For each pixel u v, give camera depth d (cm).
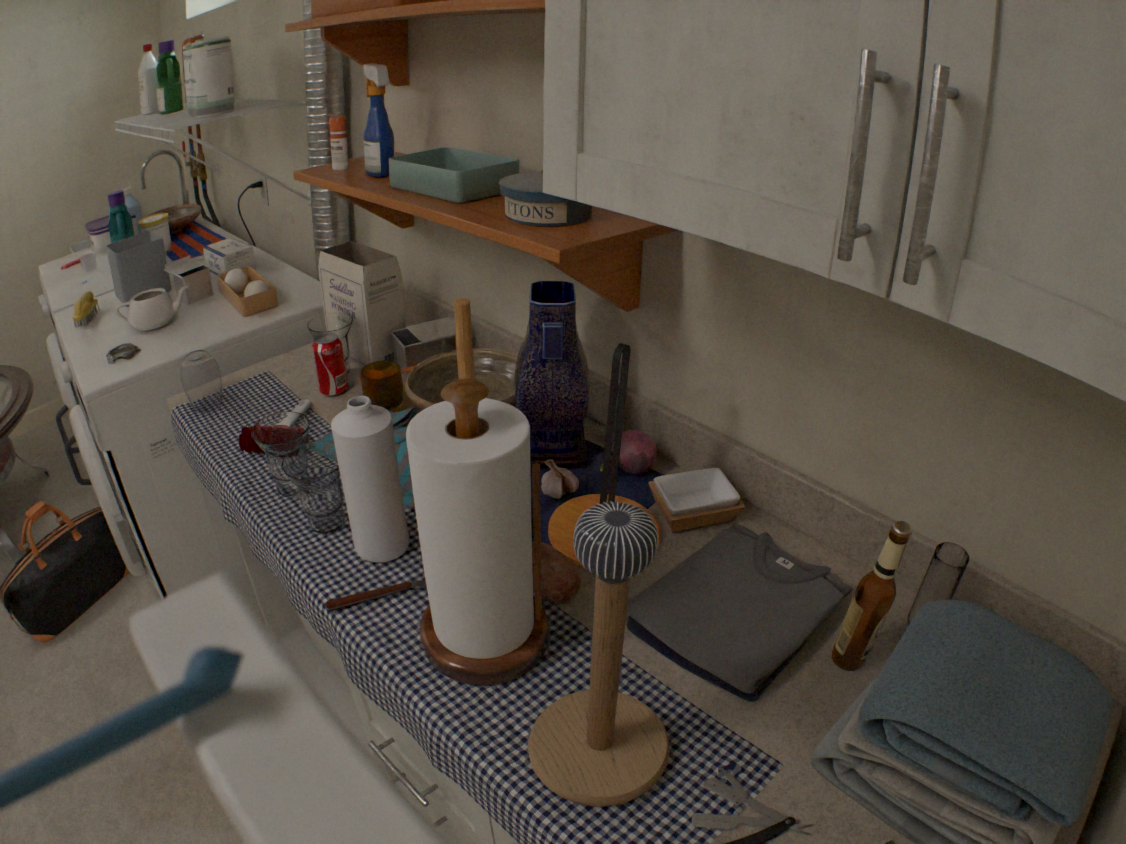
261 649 10.9
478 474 68.8
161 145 292.1
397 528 99.4
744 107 58.8
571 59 69.4
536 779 72.1
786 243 60.7
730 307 106.2
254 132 210.6
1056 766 52.4
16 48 212.4
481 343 152.9
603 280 110.0
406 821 8.5
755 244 63.1
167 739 163.1
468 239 146.4
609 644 63.5
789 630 87.2
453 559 74.5
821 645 89.1
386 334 148.3
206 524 164.5
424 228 156.7
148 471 147.5
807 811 68.0
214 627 11.1
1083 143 38.9
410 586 95.5
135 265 166.5
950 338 82.2
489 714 79.7
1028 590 83.6
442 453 69.1
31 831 126.3
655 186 68.6
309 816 8.3
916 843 62.5
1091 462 72.3
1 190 237.7
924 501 93.0
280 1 170.4
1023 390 76.8
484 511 71.3
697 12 57.7
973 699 60.2
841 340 94.4
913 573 95.8
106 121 264.8
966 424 84.5
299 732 9.6
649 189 69.3
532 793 70.4
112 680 176.8
